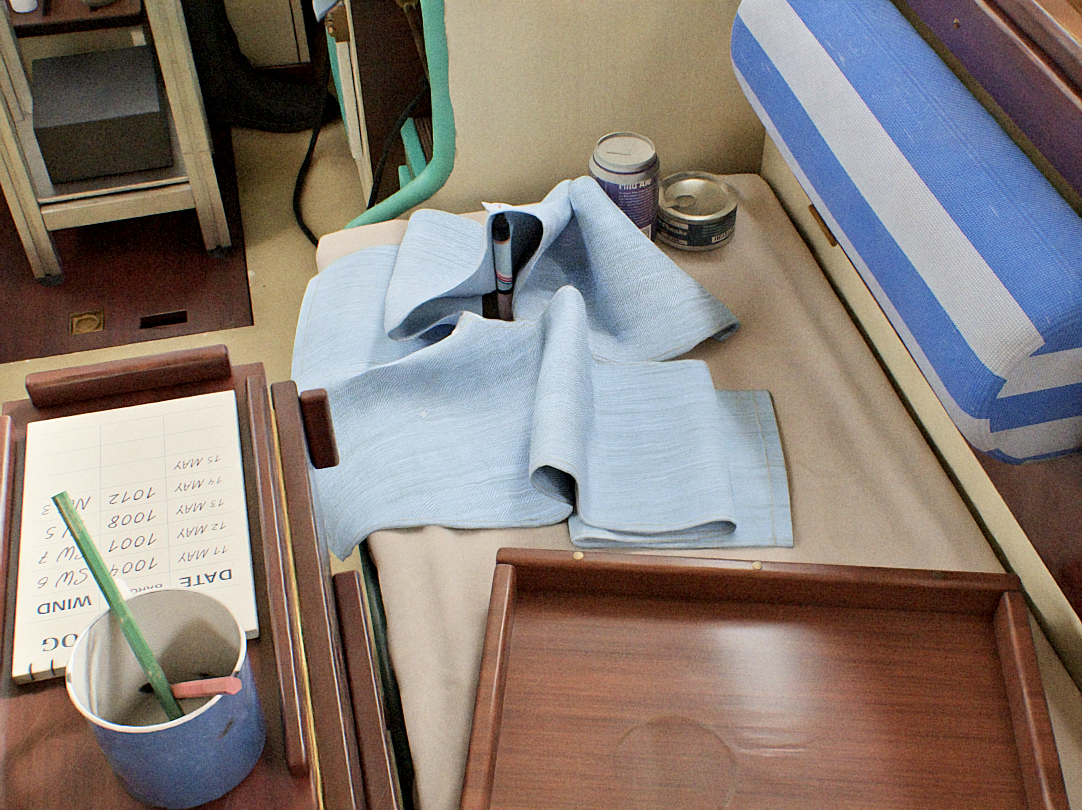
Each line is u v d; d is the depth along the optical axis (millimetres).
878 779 861
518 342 1119
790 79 1010
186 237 2178
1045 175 877
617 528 1012
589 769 863
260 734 674
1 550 759
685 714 894
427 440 1075
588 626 945
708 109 1345
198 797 652
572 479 1050
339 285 1223
